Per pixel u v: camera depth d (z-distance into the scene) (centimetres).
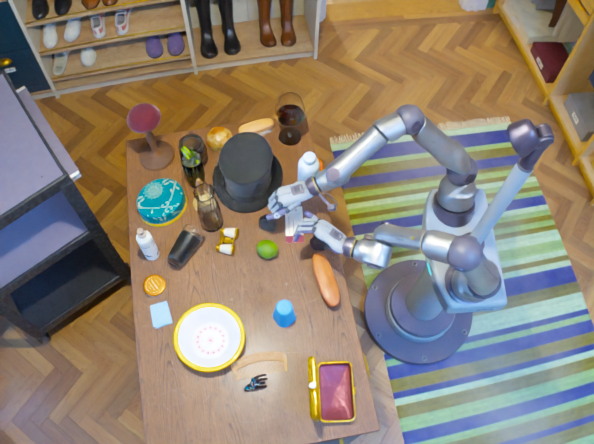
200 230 188.4
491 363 257.4
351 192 299.8
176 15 305.7
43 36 294.5
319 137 316.7
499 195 163.7
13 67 297.4
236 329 169.0
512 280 277.5
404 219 292.8
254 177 181.4
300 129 208.4
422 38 356.6
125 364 255.0
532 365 256.7
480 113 328.0
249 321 174.0
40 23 275.3
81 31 300.3
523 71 346.2
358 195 299.0
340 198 298.5
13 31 273.6
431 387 252.1
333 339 171.8
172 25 304.0
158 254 182.7
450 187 193.6
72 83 323.2
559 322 266.9
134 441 238.5
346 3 370.5
